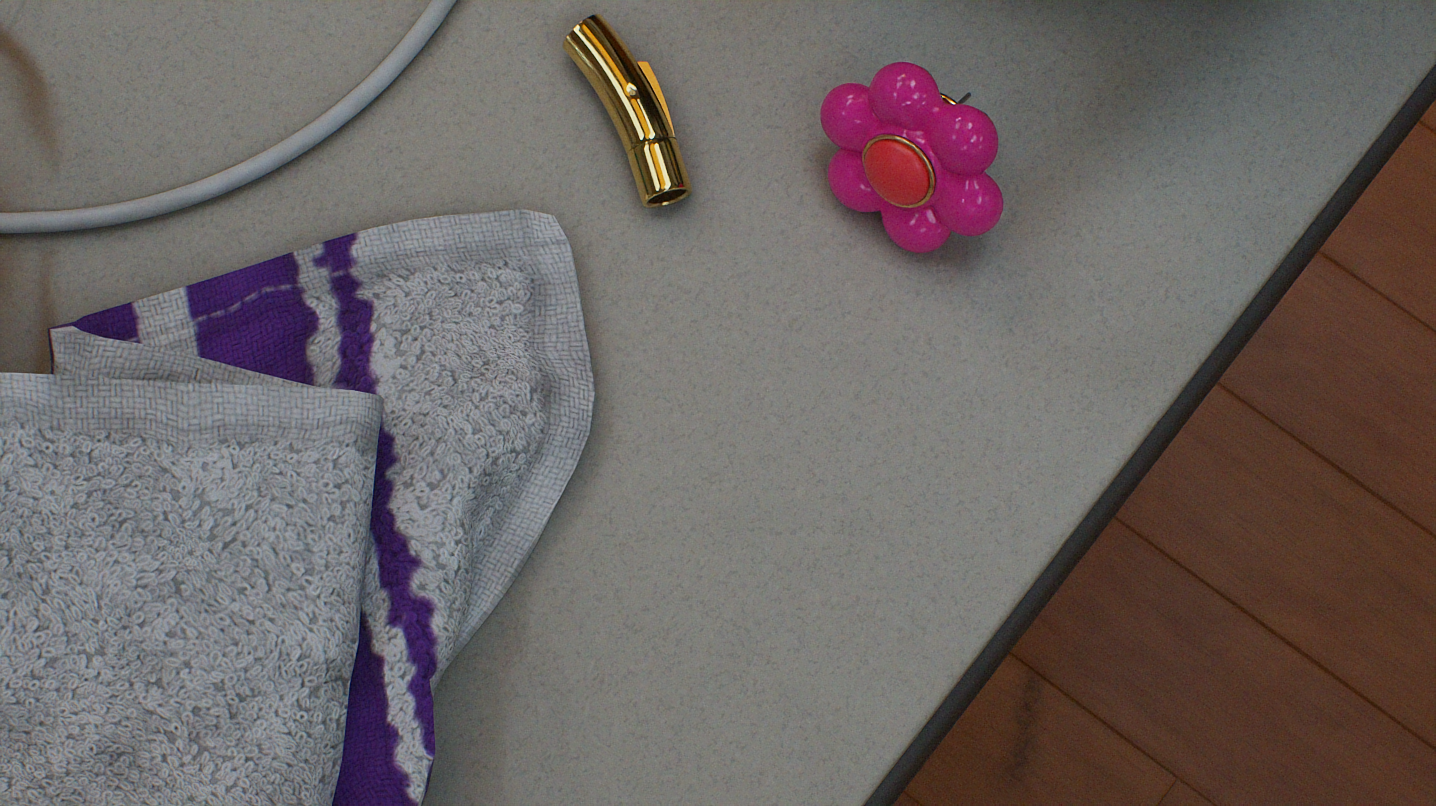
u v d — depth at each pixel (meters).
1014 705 1.110
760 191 0.395
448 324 0.385
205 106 0.402
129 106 0.403
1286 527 1.120
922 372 0.388
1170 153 0.393
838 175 0.386
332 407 0.363
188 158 0.401
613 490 0.386
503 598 0.384
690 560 0.384
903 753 0.378
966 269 0.391
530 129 0.399
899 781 0.378
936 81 0.397
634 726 0.379
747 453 0.387
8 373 0.361
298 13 0.405
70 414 0.361
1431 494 1.119
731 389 0.389
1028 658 1.114
